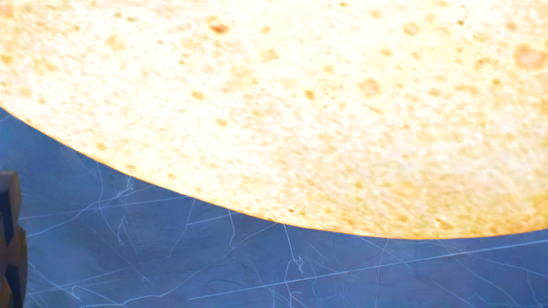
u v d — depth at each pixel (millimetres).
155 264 339
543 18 249
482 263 307
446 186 288
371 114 278
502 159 277
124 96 293
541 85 260
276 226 316
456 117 272
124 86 290
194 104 290
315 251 319
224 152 299
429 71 265
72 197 327
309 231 314
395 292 323
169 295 347
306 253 321
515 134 271
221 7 267
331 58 270
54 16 279
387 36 262
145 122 298
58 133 306
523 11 249
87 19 278
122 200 323
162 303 350
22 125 312
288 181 301
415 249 310
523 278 308
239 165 301
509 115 268
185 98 289
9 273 164
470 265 309
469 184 285
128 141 304
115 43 281
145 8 272
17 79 296
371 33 262
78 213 331
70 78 292
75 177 321
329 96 278
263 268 329
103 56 284
